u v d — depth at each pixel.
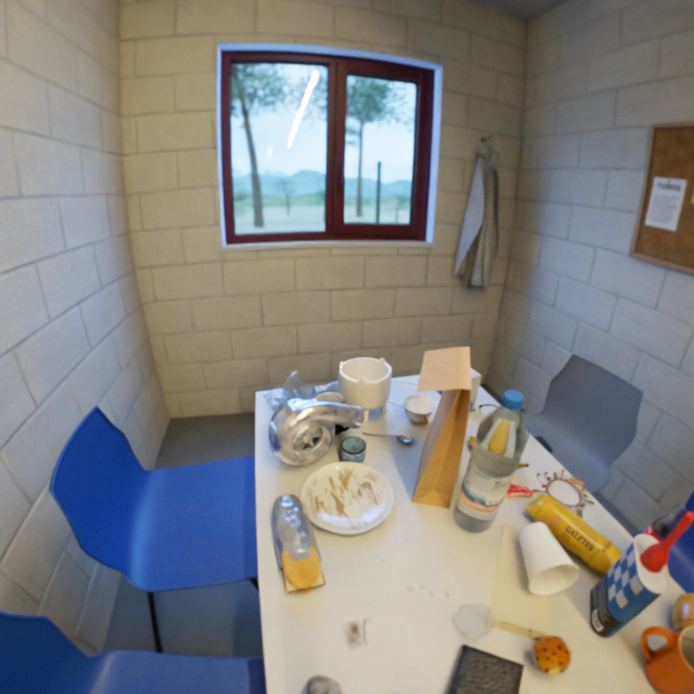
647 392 1.206
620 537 0.530
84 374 1.035
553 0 1.220
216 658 0.507
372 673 0.355
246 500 0.956
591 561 0.466
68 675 0.379
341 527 0.593
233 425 1.976
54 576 0.650
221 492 0.974
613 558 0.444
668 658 0.270
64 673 0.374
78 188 0.988
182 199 1.515
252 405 2.092
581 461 1.094
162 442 1.770
